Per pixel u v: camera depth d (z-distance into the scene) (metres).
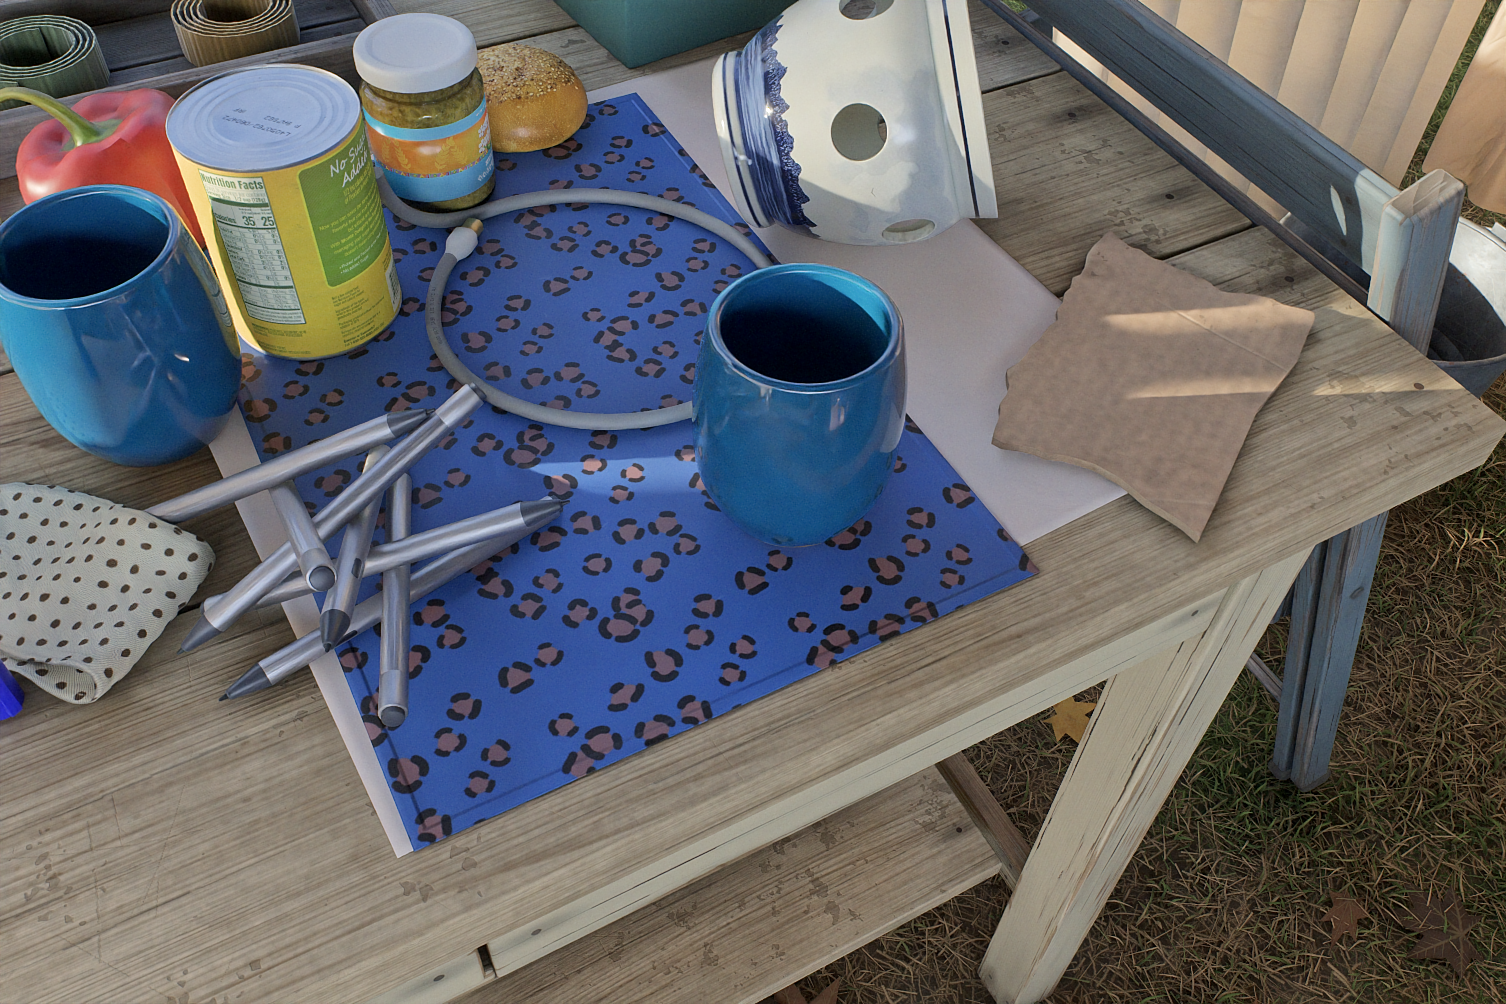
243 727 0.458
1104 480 0.550
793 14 0.581
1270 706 1.368
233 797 0.440
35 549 0.502
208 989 0.398
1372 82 1.623
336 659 0.477
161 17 0.746
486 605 0.494
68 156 0.557
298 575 0.476
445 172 0.622
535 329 0.596
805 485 0.470
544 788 0.445
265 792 0.442
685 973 0.967
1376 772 1.324
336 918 0.414
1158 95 0.718
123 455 0.516
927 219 0.589
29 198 0.564
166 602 0.476
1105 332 0.606
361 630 0.479
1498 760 1.321
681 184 0.673
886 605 0.501
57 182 0.555
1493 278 1.441
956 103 0.553
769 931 0.991
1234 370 0.592
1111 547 0.527
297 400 0.561
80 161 0.555
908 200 0.576
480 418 0.558
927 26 0.555
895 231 0.637
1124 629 0.524
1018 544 0.525
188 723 0.458
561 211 0.655
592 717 0.464
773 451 0.460
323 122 0.523
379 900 0.418
